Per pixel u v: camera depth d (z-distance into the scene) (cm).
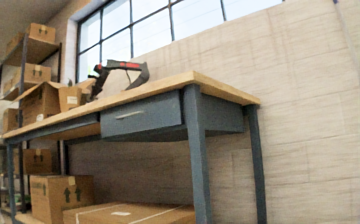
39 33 248.1
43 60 291.6
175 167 159.7
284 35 125.5
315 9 115.7
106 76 167.9
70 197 165.3
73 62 265.8
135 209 134.8
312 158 112.3
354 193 98.0
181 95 86.3
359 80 91.3
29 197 243.2
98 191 203.9
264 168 126.3
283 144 121.7
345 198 100.2
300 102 118.4
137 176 178.4
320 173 109.1
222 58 146.9
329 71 110.6
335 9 109.3
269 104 128.1
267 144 126.8
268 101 128.5
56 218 153.5
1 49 354.1
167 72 170.6
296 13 122.0
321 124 111.3
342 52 107.0
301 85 118.7
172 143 162.8
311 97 115.3
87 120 116.1
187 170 154.2
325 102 110.9
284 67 124.7
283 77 124.6
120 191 187.8
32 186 174.2
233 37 143.7
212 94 100.2
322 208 106.1
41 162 231.8
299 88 119.2
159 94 90.1
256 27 135.5
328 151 108.0
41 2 262.1
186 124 84.4
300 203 113.0
